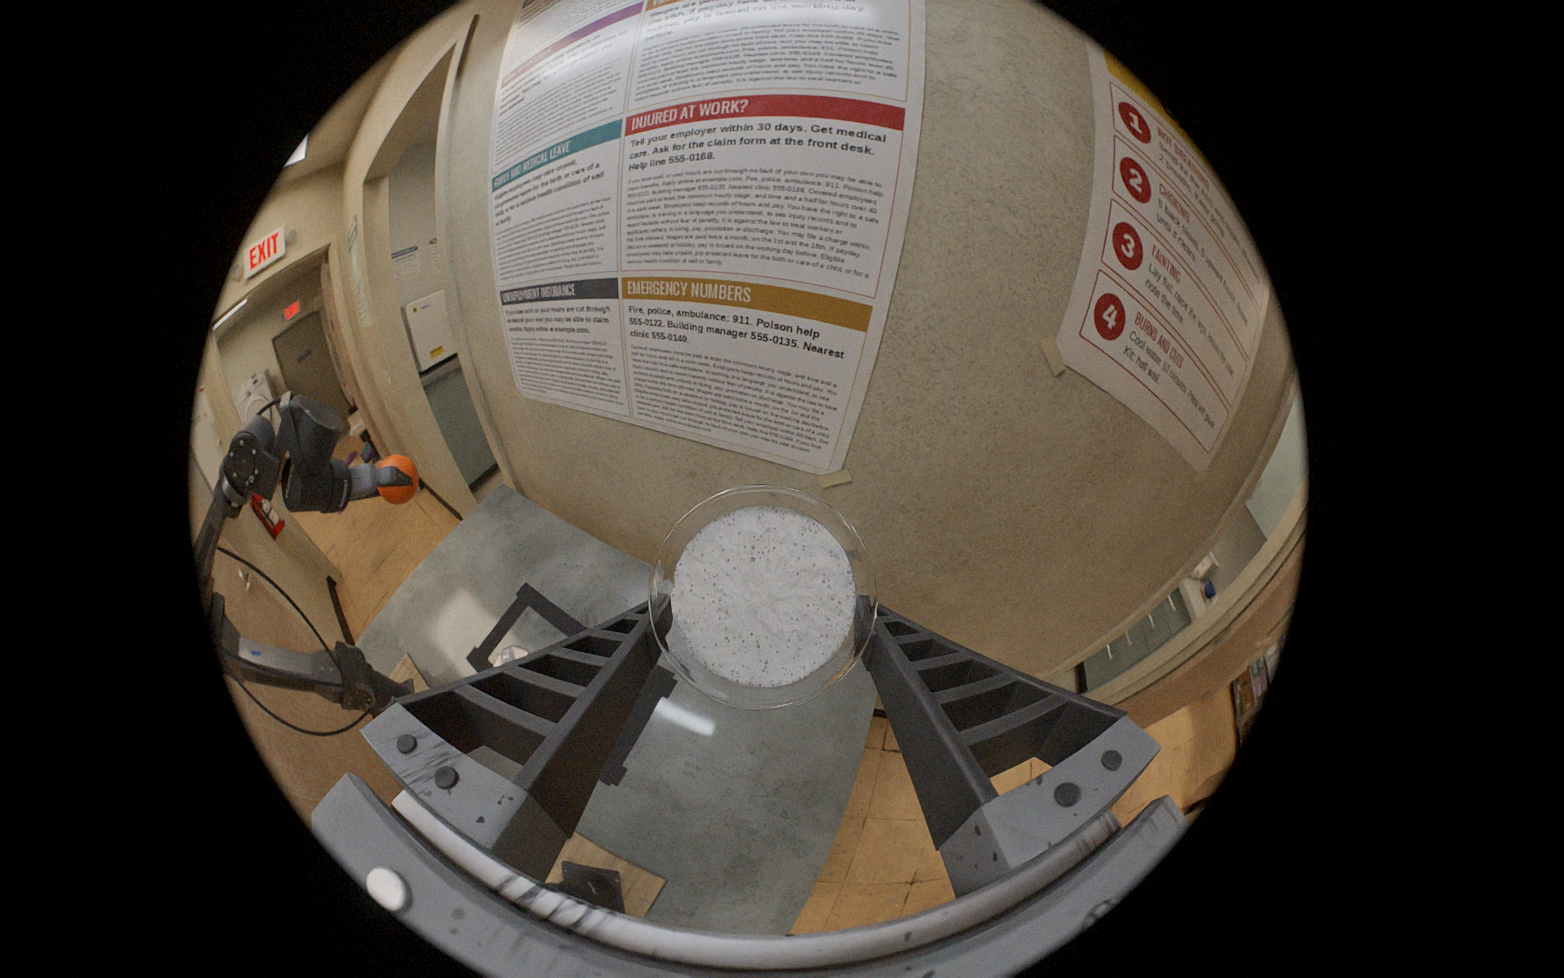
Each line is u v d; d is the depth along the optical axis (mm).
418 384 915
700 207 237
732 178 210
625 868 163
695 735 335
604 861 164
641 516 598
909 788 749
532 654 55
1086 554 300
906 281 228
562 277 326
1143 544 234
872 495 389
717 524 92
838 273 246
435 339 1097
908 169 158
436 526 1428
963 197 156
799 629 80
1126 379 162
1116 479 224
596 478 575
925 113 112
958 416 286
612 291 324
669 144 193
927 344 257
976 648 529
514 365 461
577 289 333
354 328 725
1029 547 340
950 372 263
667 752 311
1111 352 160
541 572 491
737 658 79
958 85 74
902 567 450
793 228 230
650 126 178
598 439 502
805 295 270
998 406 260
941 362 262
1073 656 443
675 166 210
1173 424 137
